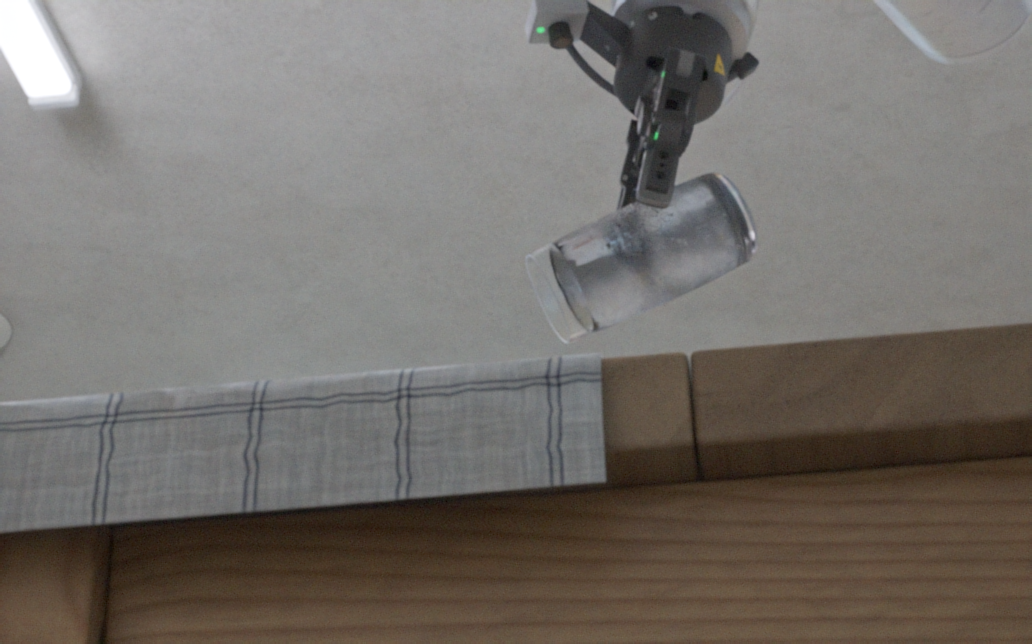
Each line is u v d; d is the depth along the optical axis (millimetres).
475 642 790
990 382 782
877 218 3455
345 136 3215
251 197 3352
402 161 3277
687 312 3703
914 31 1567
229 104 3136
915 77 3123
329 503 775
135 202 3356
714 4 1449
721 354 801
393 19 2972
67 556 808
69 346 3749
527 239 3482
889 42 3048
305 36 3000
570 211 3412
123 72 3061
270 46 3018
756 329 3762
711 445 786
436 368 811
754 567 791
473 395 794
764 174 3335
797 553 791
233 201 3361
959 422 777
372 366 3841
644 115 1394
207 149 3235
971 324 3767
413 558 809
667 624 784
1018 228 3493
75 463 798
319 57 3043
